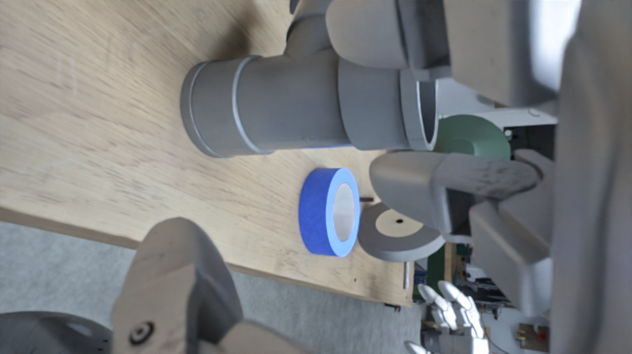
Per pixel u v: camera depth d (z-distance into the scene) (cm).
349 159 61.6
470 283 238.7
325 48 25.6
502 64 6.2
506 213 9.2
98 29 22.9
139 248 7.6
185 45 29.3
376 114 22.7
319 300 254.2
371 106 22.6
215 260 7.4
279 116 25.8
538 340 550.2
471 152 71.1
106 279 116.4
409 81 21.1
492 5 5.9
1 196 18.2
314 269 49.1
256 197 37.6
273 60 26.8
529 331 558.6
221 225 32.7
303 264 46.4
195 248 7.3
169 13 27.9
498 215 9.6
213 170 31.9
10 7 18.7
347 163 60.7
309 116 24.9
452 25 7.3
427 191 11.5
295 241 44.7
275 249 40.6
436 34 9.2
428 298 64.6
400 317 461.5
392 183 12.6
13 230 94.3
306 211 44.9
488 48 6.4
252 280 185.4
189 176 29.4
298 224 45.4
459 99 117.2
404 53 9.3
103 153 23.0
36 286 98.7
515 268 8.6
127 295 6.1
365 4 9.3
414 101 21.3
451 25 7.3
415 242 55.8
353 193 52.2
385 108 22.3
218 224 32.4
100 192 22.8
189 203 29.4
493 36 6.2
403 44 9.1
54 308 102.6
